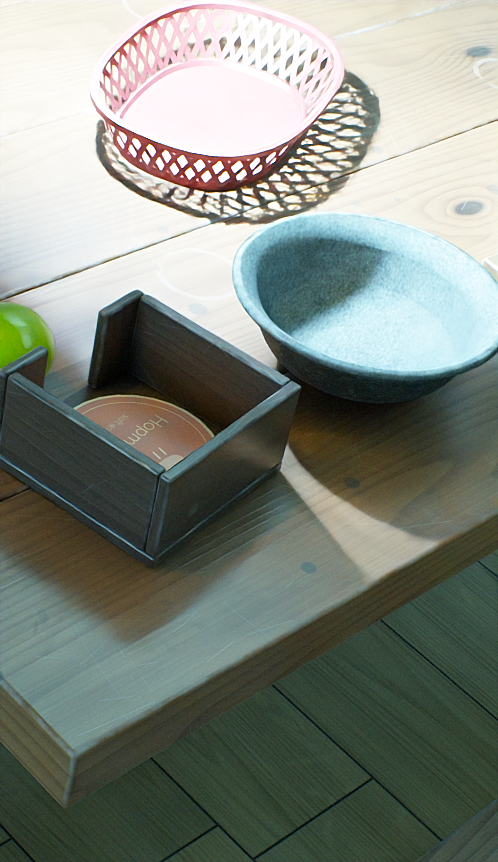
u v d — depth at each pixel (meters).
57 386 1.092
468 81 1.510
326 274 1.191
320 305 1.186
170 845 1.776
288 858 1.791
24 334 1.031
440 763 1.925
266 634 0.962
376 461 1.093
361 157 1.377
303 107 1.404
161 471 0.949
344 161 1.367
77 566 0.975
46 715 0.890
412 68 1.509
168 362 1.076
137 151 1.280
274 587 0.991
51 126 1.328
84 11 1.479
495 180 1.388
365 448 1.101
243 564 1.001
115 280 1.190
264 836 1.806
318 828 1.827
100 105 1.268
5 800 1.781
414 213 1.328
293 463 1.077
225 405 1.062
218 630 0.957
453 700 2.001
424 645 2.060
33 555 0.975
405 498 1.071
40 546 0.982
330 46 1.408
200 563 0.995
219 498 1.011
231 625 0.962
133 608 0.958
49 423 0.982
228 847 1.787
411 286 1.190
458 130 1.440
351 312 1.191
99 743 0.884
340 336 1.174
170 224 1.255
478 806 1.889
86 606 0.953
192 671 0.931
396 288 1.194
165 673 0.926
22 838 1.750
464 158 1.406
